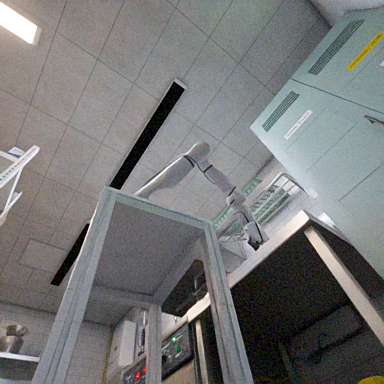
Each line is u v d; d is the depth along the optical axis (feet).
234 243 6.946
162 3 5.386
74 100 6.309
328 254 2.572
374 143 3.149
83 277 1.480
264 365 4.191
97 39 5.627
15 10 5.193
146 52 5.882
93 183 7.744
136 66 6.028
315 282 3.629
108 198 2.180
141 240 2.647
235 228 6.031
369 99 3.524
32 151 5.041
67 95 6.224
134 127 6.885
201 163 4.247
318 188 3.569
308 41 6.126
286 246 3.090
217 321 1.758
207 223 2.611
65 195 7.878
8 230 8.415
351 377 3.747
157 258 2.835
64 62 5.811
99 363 10.998
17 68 5.778
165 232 2.619
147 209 2.298
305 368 4.324
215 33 5.815
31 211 8.080
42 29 5.409
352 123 3.582
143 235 2.610
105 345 11.695
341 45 4.591
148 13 5.459
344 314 4.018
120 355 9.237
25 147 6.857
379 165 2.958
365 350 3.751
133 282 3.036
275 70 6.431
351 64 4.155
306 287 3.678
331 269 2.474
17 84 5.963
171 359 3.804
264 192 5.139
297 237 3.017
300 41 6.107
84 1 5.226
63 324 1.211
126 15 5.436
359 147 3.305
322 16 5.844
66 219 8.419
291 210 6.261
